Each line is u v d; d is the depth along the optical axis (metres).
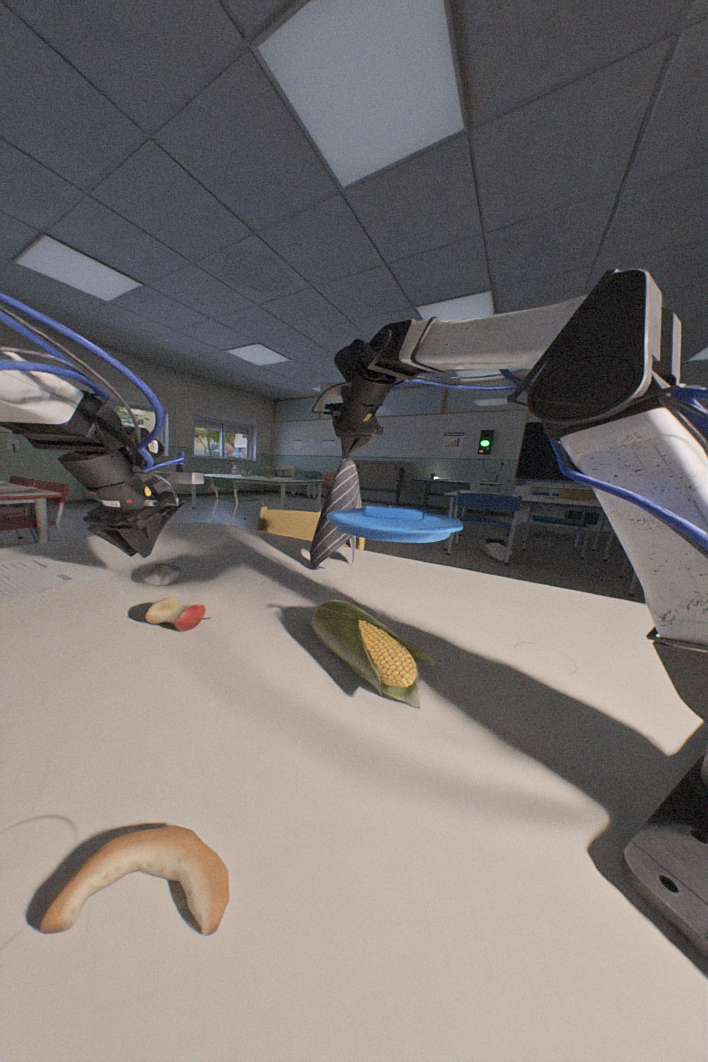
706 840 0.153
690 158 1.295
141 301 2.659
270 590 0.456
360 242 1.856
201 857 0.137
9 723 0.212
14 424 0.273
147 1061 0.095
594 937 0.125
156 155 1.381
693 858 0.145
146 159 1.401
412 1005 0.107
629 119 1.165
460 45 0.986
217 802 0.168
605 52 0.985
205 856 0.137
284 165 1.401
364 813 0.166
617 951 0.121
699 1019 0.107
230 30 0.972
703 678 0.161
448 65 1.028
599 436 0.194
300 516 0.998
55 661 0.278
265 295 2.481
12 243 1.998
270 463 6.599
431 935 0.123
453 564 1.969
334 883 0.137
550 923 0.128
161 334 3.344
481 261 1.975
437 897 0.134
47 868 0.138
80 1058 0.095
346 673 0.279
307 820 0.161
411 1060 0.097
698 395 0.152
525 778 0.189
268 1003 0.106
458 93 1.101
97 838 0.150
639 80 1.050
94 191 1.581
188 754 0.195
